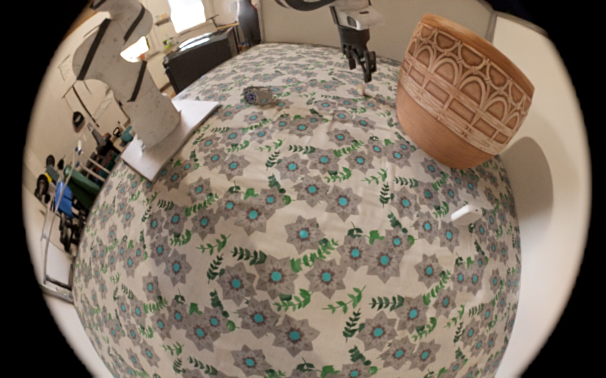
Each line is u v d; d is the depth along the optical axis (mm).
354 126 378
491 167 329
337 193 290
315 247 245
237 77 544
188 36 2207
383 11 490
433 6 336
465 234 239
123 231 238
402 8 431
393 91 486
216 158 333
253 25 1752
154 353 119
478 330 131
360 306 198
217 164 325
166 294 191
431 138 290
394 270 222
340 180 303
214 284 211
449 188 293
